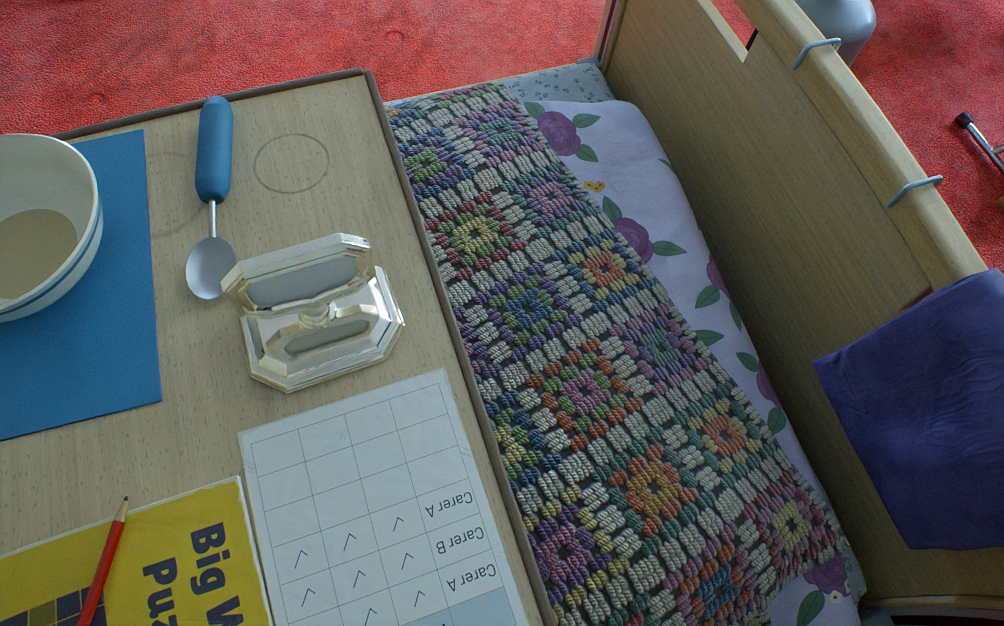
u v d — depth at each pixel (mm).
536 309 729
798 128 762
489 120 849
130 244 507
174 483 431
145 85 1798
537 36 1983
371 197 545
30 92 1764
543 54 1951
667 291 786
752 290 940
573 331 720
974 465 591
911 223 630
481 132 835
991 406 570
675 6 938
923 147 1895
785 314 880
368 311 480
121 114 1747
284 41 1904
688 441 683
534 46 1963
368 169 557
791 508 684
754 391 747
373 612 404
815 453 894
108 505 422
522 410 675
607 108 914
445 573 417
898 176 633
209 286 495
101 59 1833
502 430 664
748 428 716
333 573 412
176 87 1801
